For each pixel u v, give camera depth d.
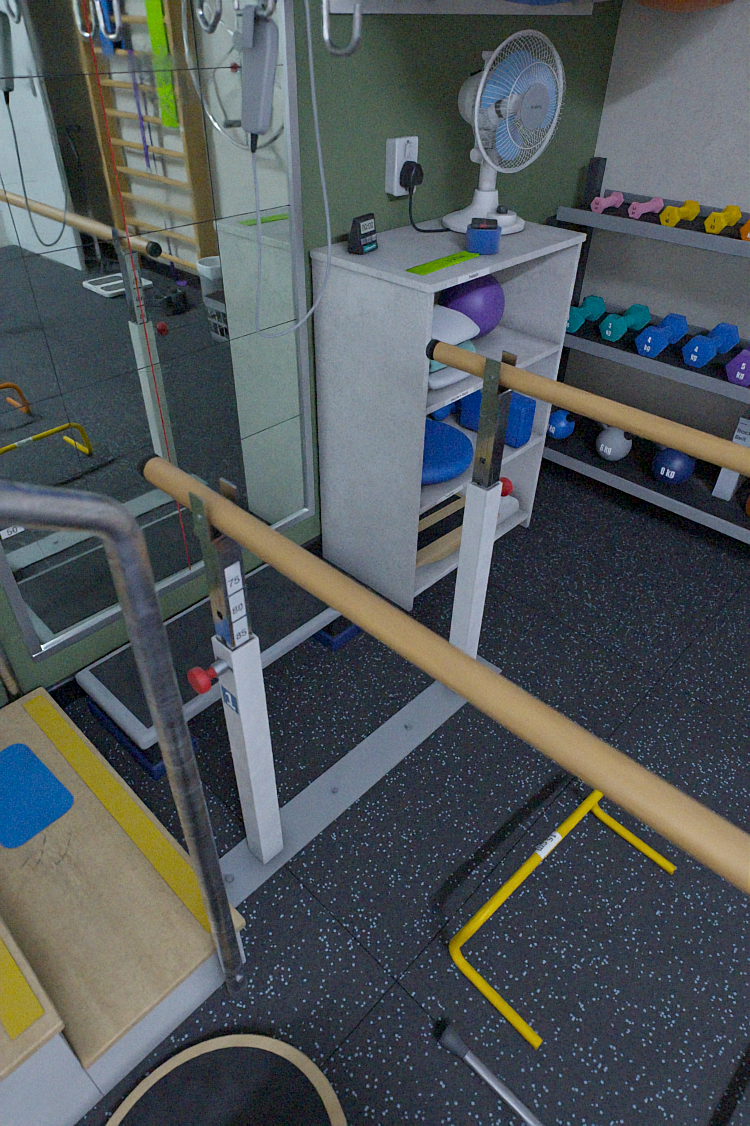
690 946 1.287
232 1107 1.045
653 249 2.309
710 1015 1.199
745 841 0.533
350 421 1.800
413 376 1.575
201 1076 1.091
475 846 1.436
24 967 0.967
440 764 1.591
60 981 1.092
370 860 1.410
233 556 0.943
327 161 1.570
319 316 1.706
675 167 2.158
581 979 1.241
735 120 1.999
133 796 1.348
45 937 1.143
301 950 1.274
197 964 1.116
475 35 1.717
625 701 1.742
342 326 1.665
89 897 1.195
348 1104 1.096
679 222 2.032
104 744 1.623
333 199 1.628
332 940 1.288
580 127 2.187
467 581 1.533
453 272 1.495
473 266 1.532
